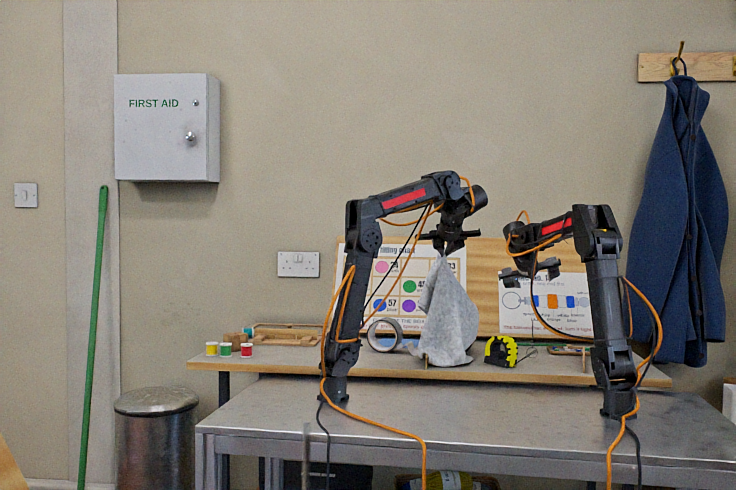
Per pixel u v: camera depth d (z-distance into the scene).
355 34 2.198
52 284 2.359
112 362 2.343
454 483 1.962
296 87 2.228
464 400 1.475
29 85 2.331
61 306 2.360
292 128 2.237
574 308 2.010
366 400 1.466
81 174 2.320
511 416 1.360
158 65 2.276
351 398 1.481
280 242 2.261
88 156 2.314
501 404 1.446
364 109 2.207
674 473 1.138
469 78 2.165
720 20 2.072
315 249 2.249
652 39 2.097
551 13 2.126
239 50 2.243
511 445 1.187
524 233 1.646
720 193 2.029
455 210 1.569
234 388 2.305
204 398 2.319
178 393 2.135
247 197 2.266
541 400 1.482
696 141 2.008
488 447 1.188
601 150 2.131
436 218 2.199
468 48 2.160
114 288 2.328
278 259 2.256
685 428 1.294
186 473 2.099
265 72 2.237
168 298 2.315
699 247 1.993
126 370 2.345
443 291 1.689
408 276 2.105
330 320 2.066
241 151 2.260
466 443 1.195
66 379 2.372
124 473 2.050
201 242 2.291
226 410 1.380
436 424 1.302
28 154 2.344
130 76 2.152
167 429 2.044
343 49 2.204
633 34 2.102
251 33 2.235
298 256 2.248
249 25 2.235
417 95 2.186
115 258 2.322
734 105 2.080
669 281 1.953
